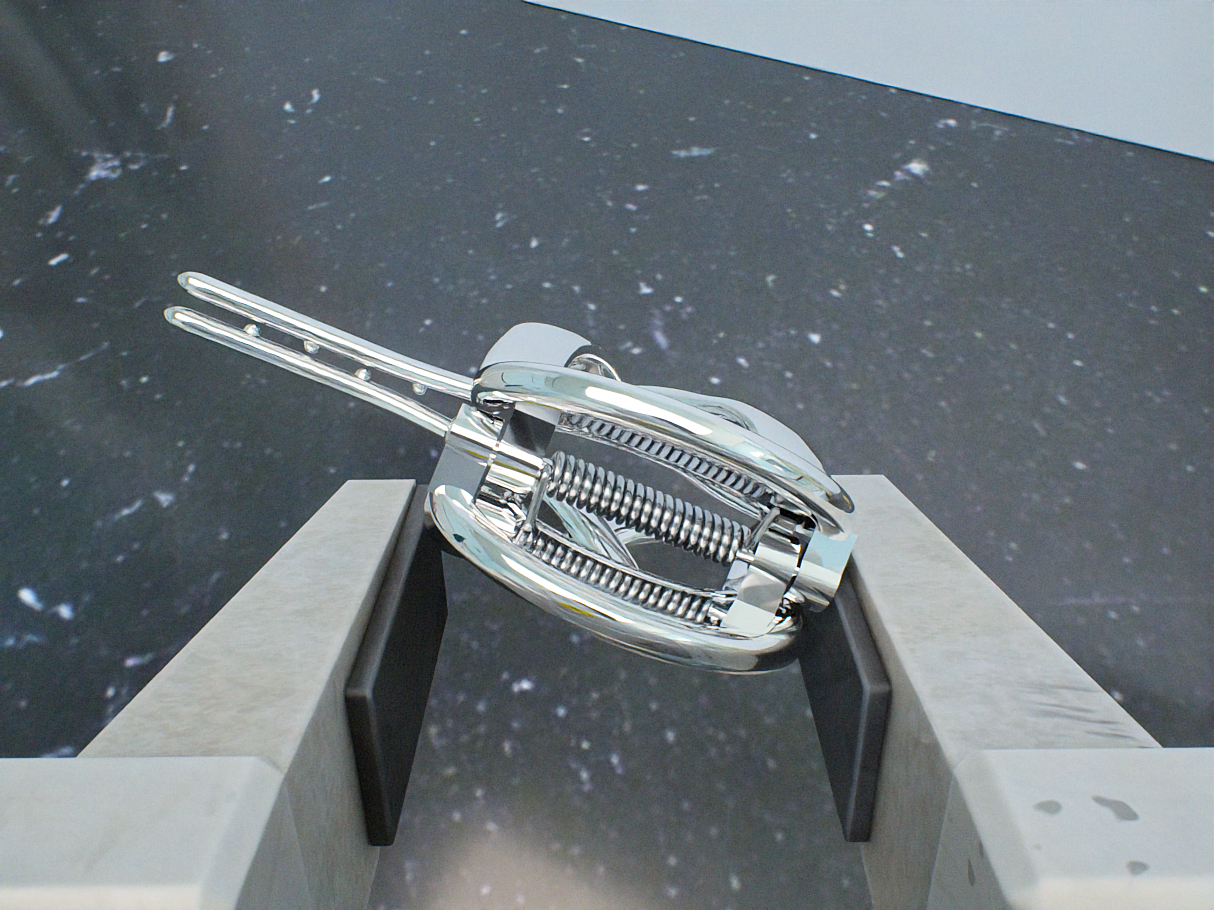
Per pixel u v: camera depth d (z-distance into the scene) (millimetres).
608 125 524
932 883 63
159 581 402
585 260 474
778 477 74
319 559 88
